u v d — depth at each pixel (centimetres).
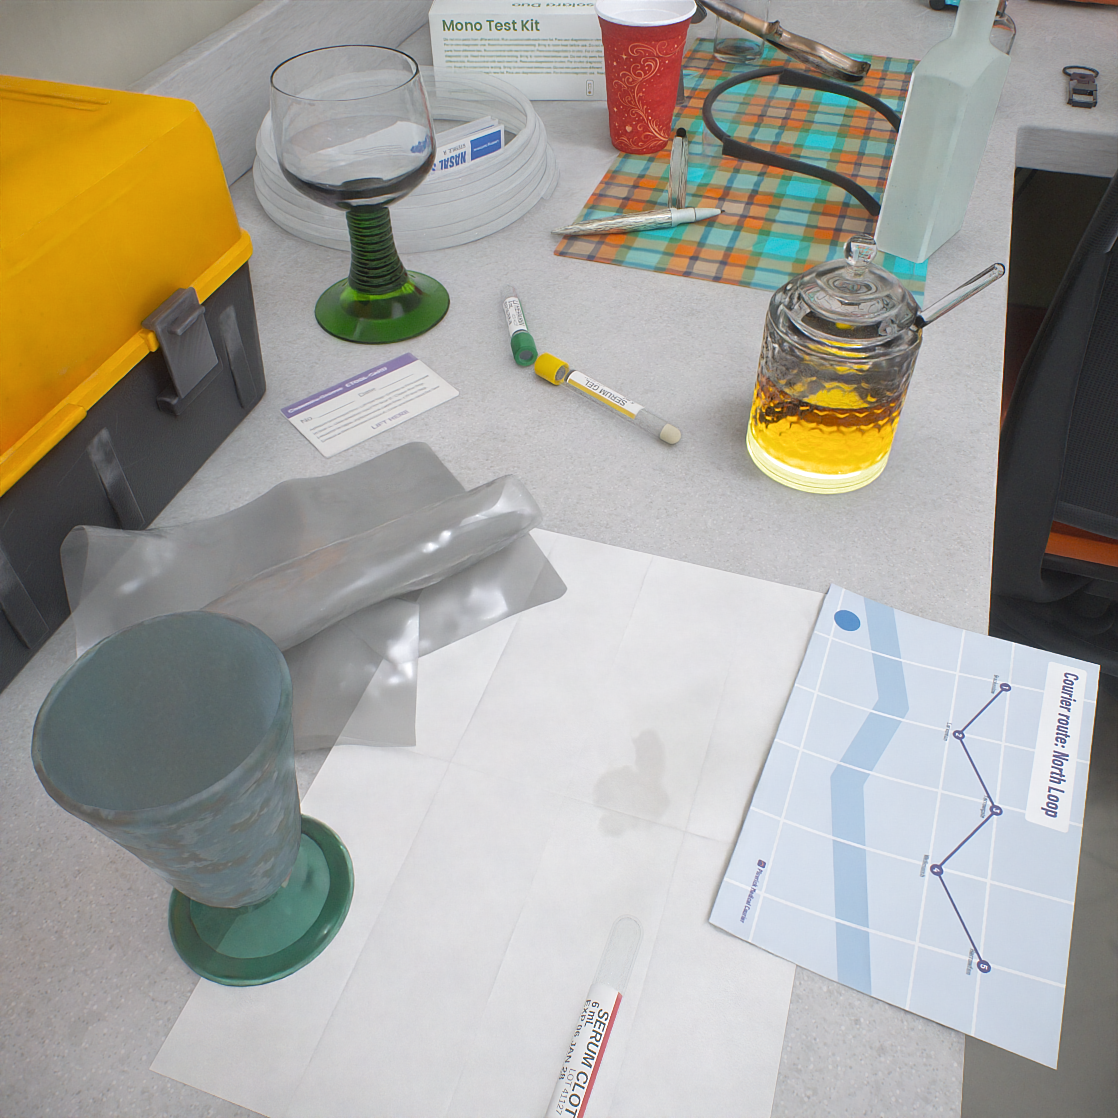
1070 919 37.8
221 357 55.9
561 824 41.4
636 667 46.9
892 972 36.9
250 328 57.9
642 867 40.0
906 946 37.5
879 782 42.5
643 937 38.0
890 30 103.7
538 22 87.8
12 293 40.9
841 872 39.7
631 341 65.5
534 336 66.1
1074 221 151.7
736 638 48.1
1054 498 94.5
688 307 68.2
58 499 46.2
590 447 58.1
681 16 75.9
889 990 36.4
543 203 78.8
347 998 36.6
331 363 64.3
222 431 58.1
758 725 44.6
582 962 37.4
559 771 43.1
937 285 69.6
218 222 52.5
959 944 37.4
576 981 36.9
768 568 51.2
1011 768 42.6
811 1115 33.8
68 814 42.1
